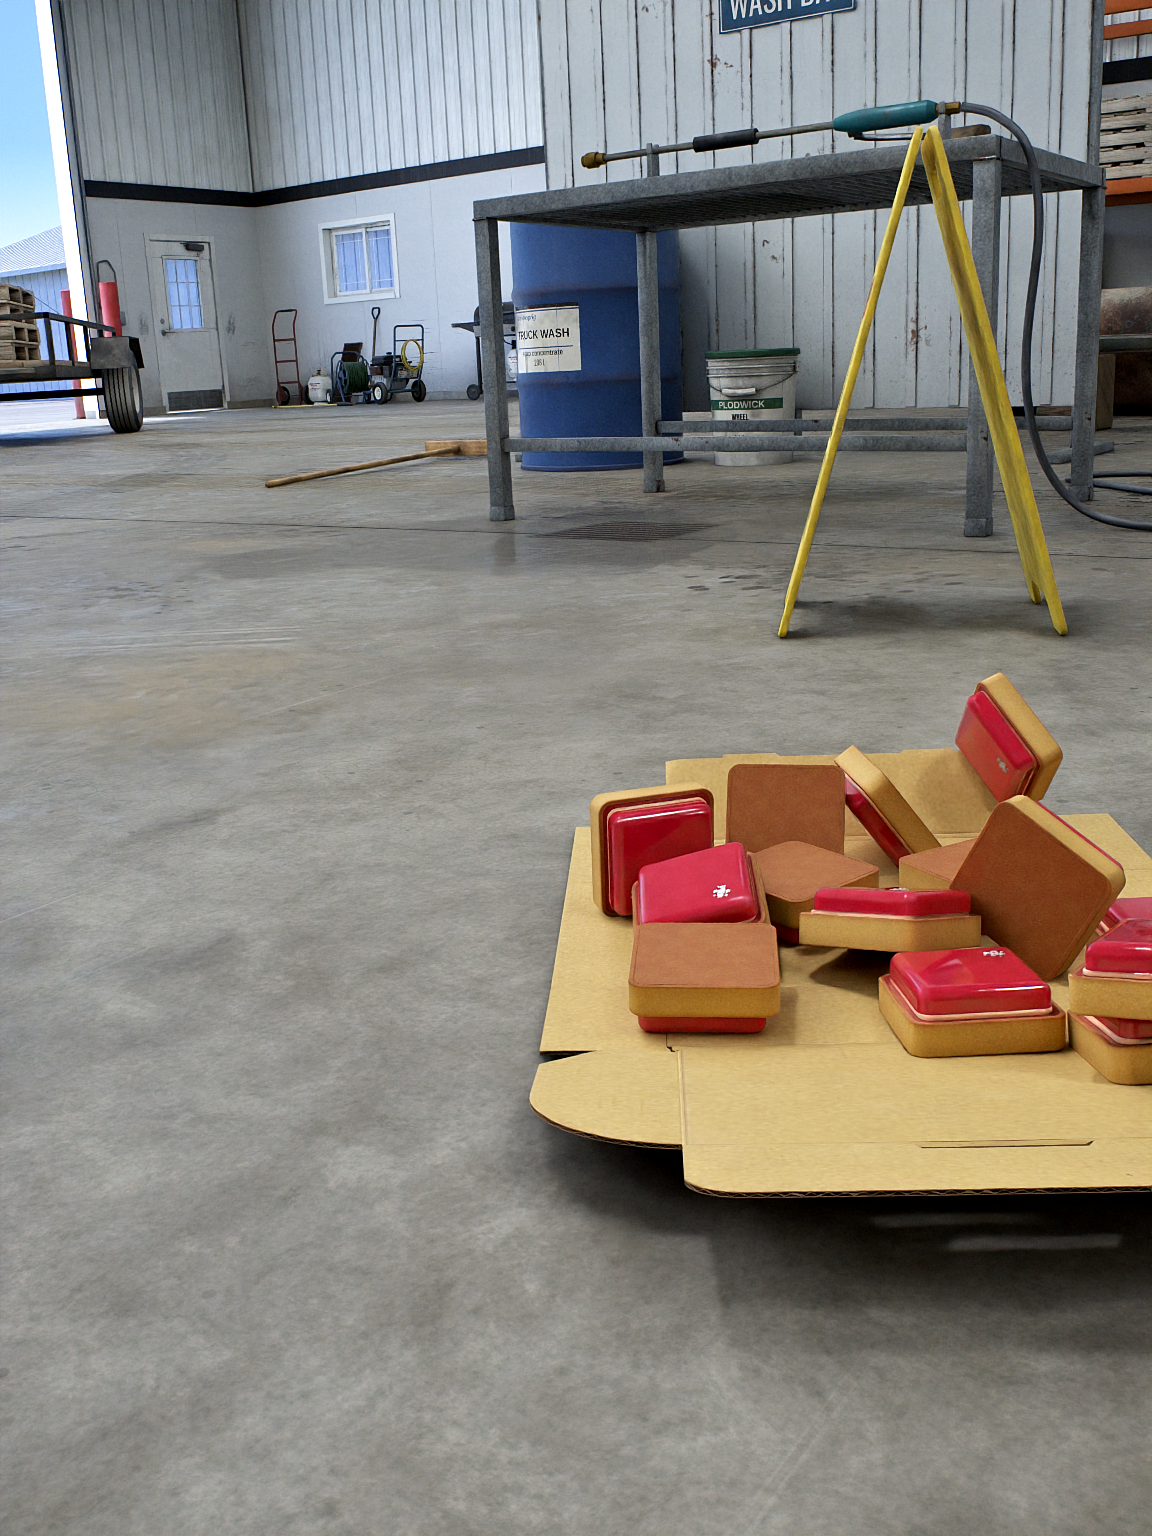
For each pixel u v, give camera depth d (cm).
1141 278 1242.9
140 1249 59.6
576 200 300.7
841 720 139.9
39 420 1823.5
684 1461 46.7
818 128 277.3
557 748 134.7
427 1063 74.8
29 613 232.3
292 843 111.1
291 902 98.6
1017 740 99.2
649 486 387.0
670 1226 59.6
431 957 88.3
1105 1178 51.5
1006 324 443.7
